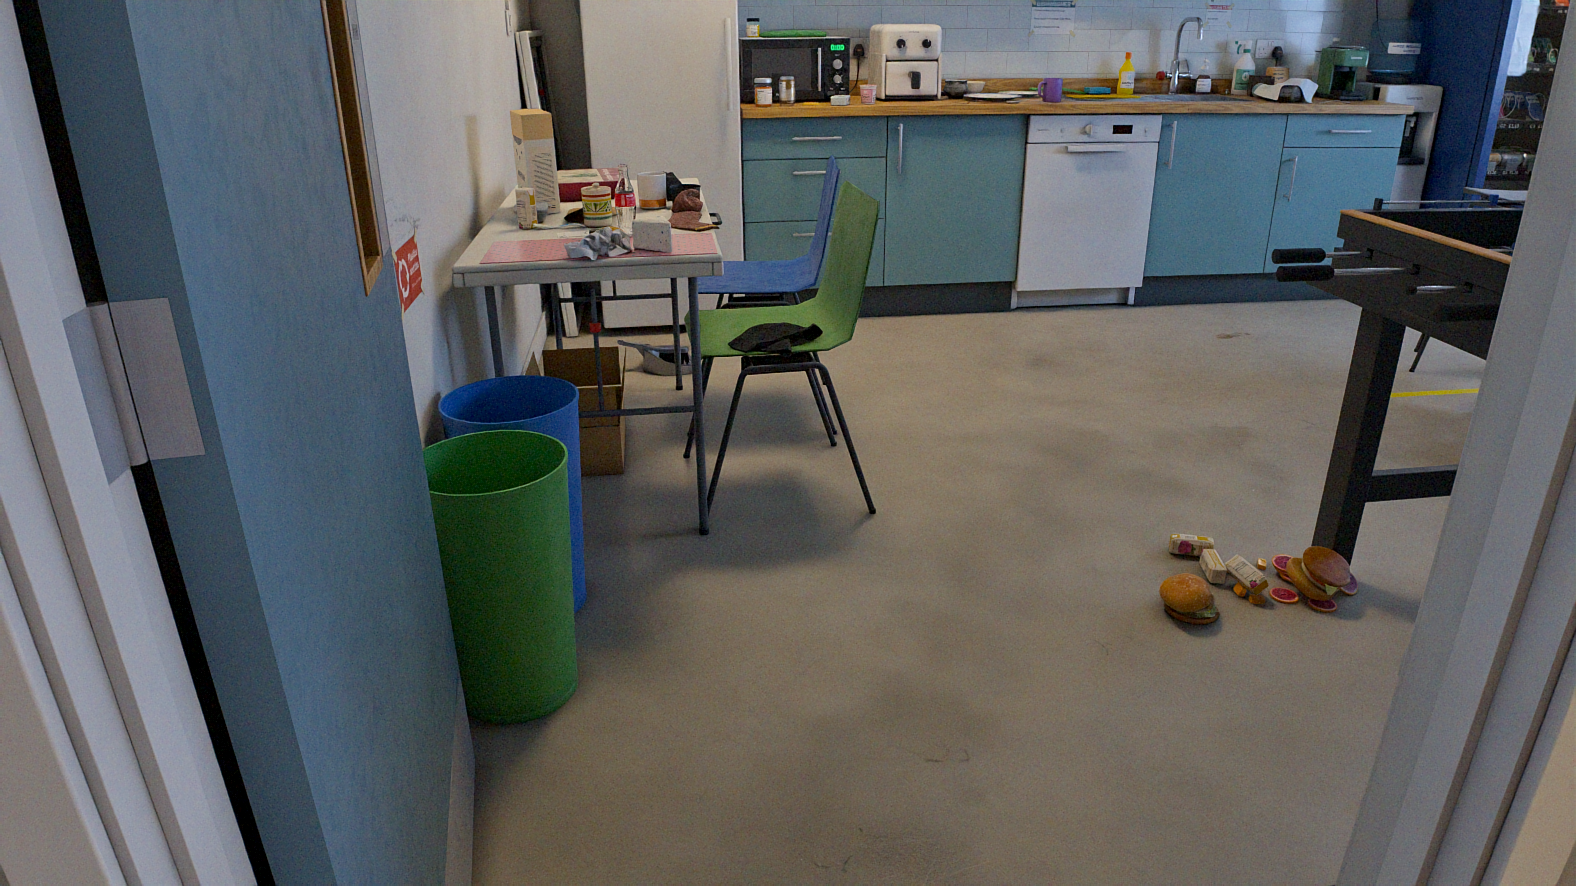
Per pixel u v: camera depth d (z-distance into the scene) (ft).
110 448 1.880
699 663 6.875
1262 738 6.053
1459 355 12.906
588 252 7.382
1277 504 8.977
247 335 2.259
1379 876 2.665
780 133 13.362
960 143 13.706
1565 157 2.013
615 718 6.335
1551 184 2.054
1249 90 15.207
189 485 2.019
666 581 7.881
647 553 8.295
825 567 8.058
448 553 5.774
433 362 7.169
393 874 3.179
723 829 5.449
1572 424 2.016
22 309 1.566
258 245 2.422
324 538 2.806
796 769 5.888
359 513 3.343
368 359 3.828
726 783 5.784
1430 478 7.523
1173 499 9.101
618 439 9.589
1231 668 6.722
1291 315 14.663
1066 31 15.094
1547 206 2.069
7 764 1.682
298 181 2.918
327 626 2.723
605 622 7.351
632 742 6.121
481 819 5.518
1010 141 13.778
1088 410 11.170
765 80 13.033
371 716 3.156
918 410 11.218
